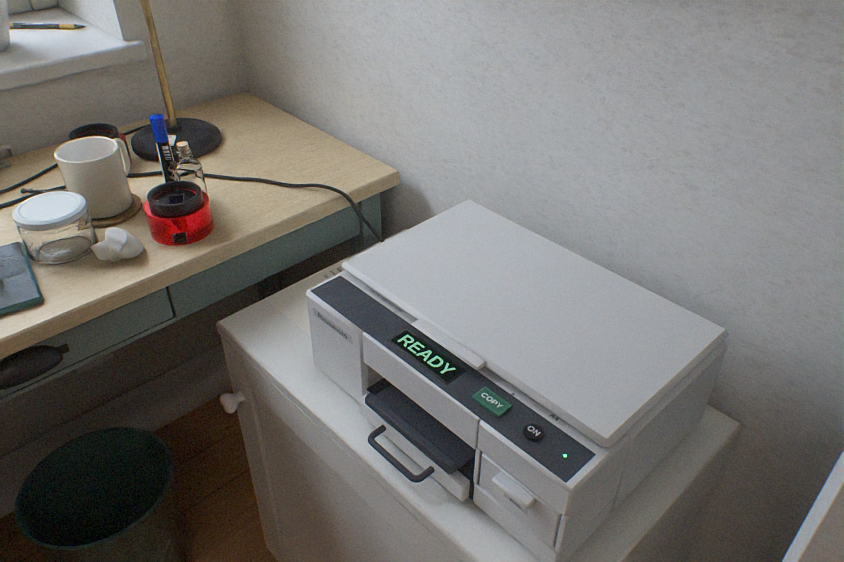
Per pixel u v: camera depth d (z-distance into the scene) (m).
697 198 0.787
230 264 1.016
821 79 0.647
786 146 0.693
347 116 1.223
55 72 1.148
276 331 0.970
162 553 1.245
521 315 0.771
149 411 1.610
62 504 1.294
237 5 1.339
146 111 1.307
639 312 0.777
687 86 0.742
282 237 1.064
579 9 0.799
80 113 1.227
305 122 1.285
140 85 1.278
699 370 0.732
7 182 1.089
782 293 0.760
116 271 0.903
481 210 0.953
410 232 0.906
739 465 0.902
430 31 0.987
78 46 1.197
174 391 1.635
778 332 0.783
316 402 0.862
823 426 0.792
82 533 1.353
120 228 0.986
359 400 0.846
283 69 1.313
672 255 0.843
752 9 0.665
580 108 0.853
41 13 1.342
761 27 0.666
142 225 0.993
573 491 0.606
